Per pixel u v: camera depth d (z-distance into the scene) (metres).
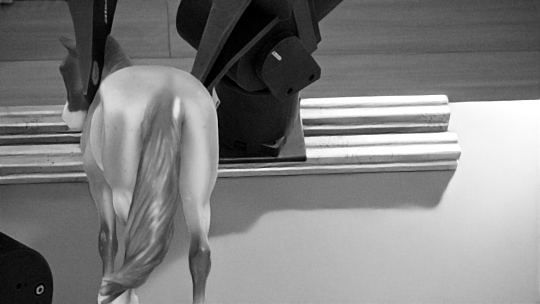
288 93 0.855
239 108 0.877
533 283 0.876
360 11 2.261
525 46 2.224
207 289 0.856
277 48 0.811
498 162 0.951
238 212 0.903
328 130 0.955
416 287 0.868
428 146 0.929
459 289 0.869
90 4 0.631
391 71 2.161
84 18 0.629
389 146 0.932
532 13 2.285
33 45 2.153
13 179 0.904
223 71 0.636
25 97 2.069
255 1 0.654
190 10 0.827
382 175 0.935
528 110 0.990
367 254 0.884
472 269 0.881
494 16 2.273
